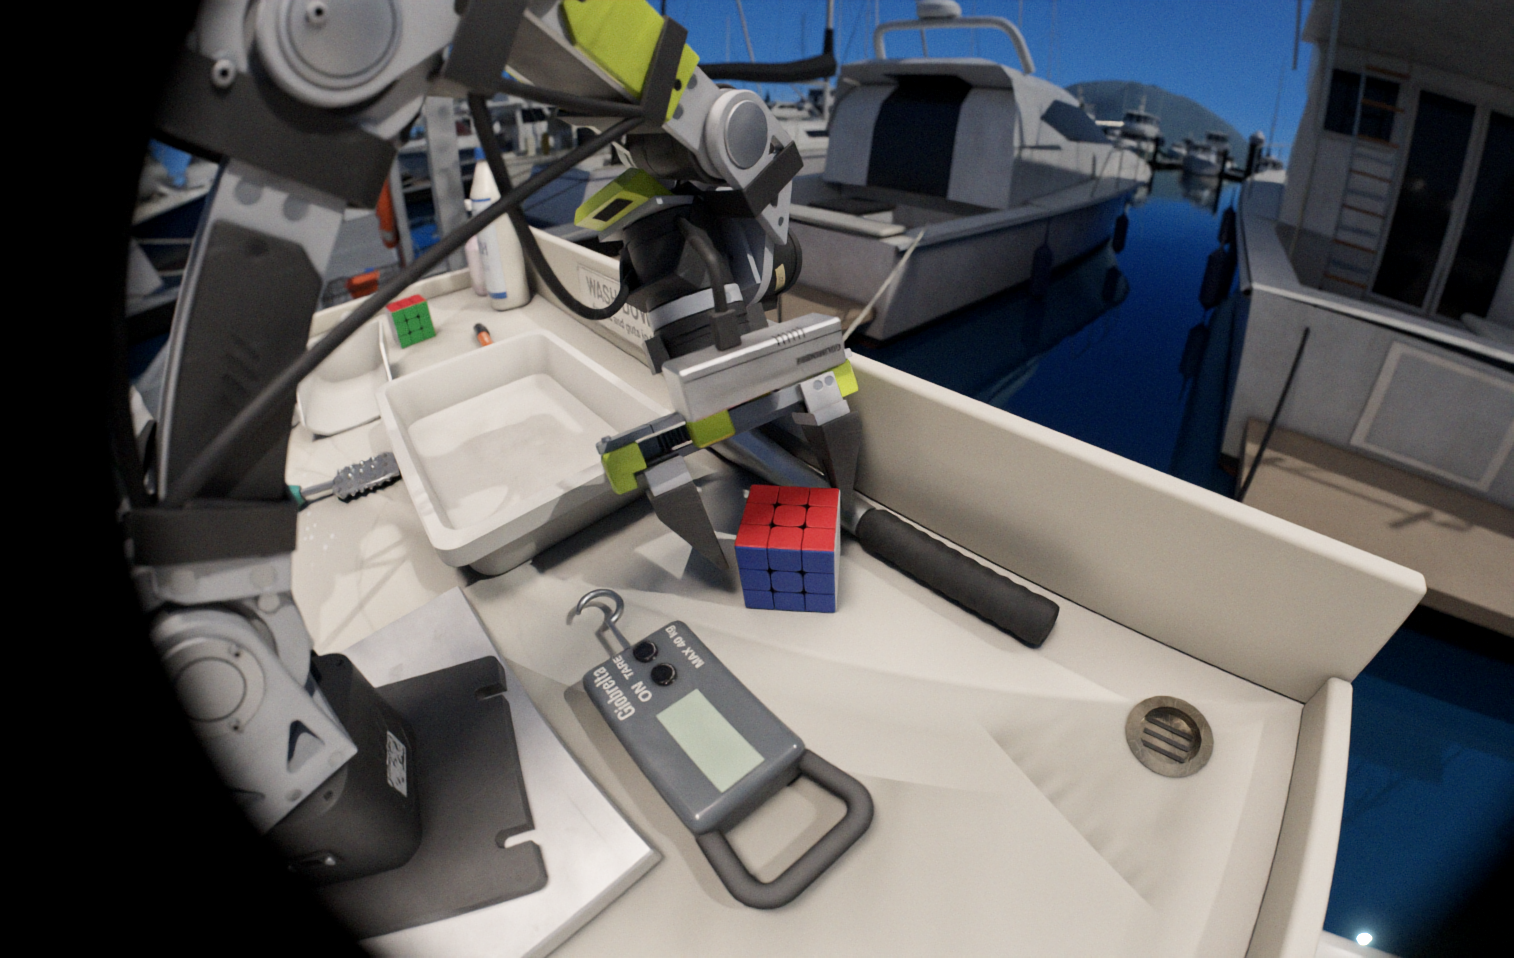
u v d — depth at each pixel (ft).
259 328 0.302
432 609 0.801
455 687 0.651
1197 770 0.694
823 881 0.556
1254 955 0.391
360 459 1.221
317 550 0.890
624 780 0.651
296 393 0.346
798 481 1.257
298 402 1.214
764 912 0.506
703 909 0.497
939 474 1.165
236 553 0.273
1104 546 0.964
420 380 1.382
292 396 0.341
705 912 0.493
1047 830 0.630
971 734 0.789
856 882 0.558
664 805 0.627
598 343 2.062
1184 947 0.441
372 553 0.934
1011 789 0.696
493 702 0.648
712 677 0.760
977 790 0.696
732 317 0.813
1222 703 0.810
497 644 0.822
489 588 0.937
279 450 0.332
